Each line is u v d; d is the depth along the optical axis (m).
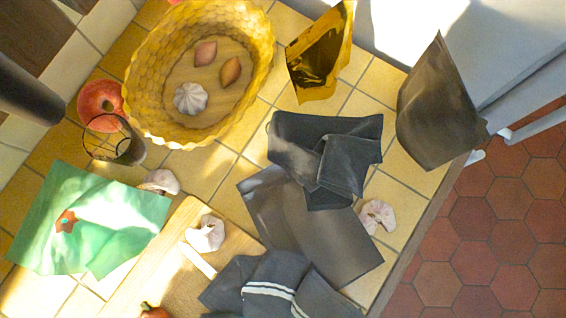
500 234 1.571
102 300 0.669
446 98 0.547
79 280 0.675
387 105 0.728
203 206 0.675
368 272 0.675
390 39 0.701
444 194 0.697
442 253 1.559
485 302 1.526
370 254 0.631
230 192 0.701
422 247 1.564
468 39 0.594
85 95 0.705
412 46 0.684
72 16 0.631
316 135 0.715
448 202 1.595
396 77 0.738
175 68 0.736
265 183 0.700
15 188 0.704
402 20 0.639
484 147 1.634
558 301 1.525
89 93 0.706
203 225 0.632
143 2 0.762
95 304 0.668
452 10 0.561
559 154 1.627
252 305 0.612
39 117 0.105
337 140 0.682
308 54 0.615
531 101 0.637
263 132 0.720
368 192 0.699
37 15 0.137
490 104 0.724
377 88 0.734
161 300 0.648
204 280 0.653
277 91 0.734
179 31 0.712
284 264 0.645
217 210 0.695
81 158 0.713
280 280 0.642
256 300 0.623
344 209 0.664
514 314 1.517
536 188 1.603
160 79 0.721
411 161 0.709
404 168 0.707
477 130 0.517
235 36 0.741
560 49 0.533
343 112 0.726
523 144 1.636
